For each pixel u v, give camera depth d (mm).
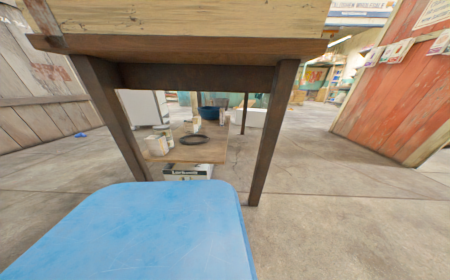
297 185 858
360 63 5274
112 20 268
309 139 1665
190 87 471
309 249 515
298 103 5493
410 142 1078
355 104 1586
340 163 1133
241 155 1222
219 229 198
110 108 412
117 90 1525
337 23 2993
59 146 1307
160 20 265
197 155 627
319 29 265
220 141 798
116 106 429
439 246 537
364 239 555
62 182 831
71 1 254
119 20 267
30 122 1256
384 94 1287
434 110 960
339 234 572
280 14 255
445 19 930
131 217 212
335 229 592
